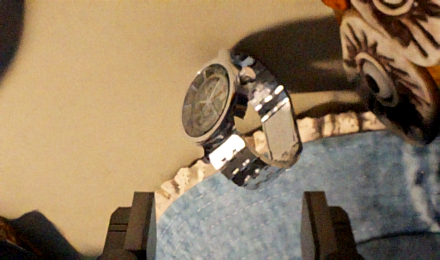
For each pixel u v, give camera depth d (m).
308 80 0.374
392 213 0.373
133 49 0.362
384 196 0.376
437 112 0.221
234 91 0.323
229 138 0.323
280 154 0.351
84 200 0.450
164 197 0.435
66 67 0.372
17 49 0.364
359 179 0.378
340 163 0.380
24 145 0.415
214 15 0.345
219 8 0.342
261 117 0.370
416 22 0.208
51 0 0.341
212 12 0.344
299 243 0.385
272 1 0.338
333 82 0.374
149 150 0.416
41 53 0.365
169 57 0.365
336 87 0.377
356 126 0.375
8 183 0.440
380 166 0.377
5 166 0.429
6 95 0.387
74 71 0.374
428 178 0.370
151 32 0.354
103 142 0.412
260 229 0.398
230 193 0.406
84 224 0.468
